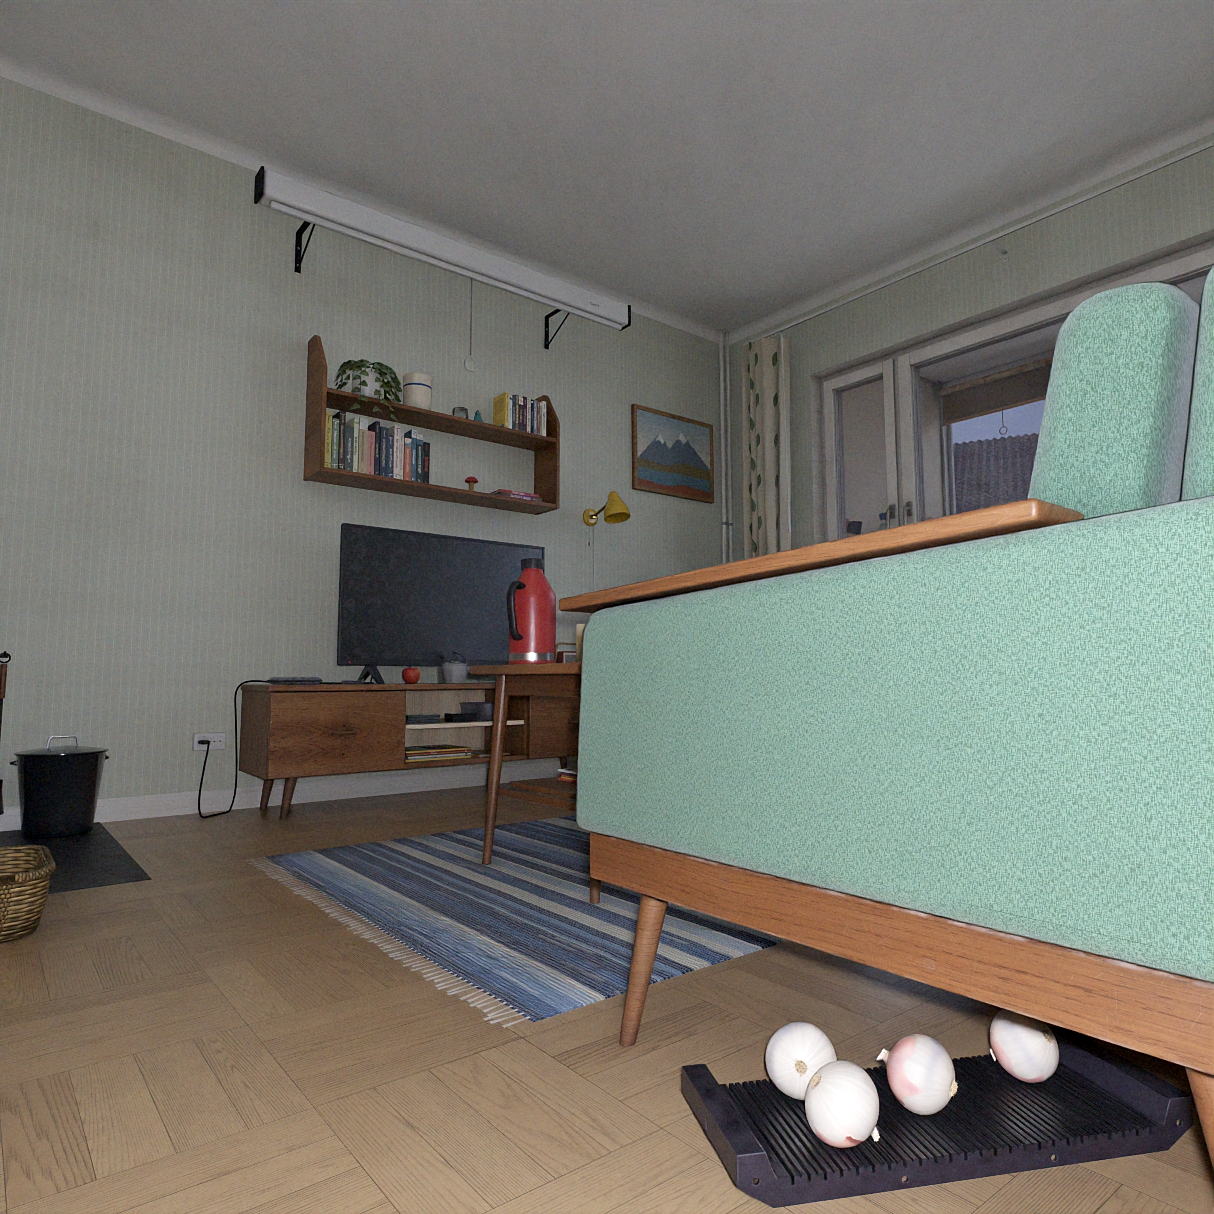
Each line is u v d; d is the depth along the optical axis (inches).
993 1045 35.37
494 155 122.25
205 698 112.92
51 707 101.71
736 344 185.75
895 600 27.74
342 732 108.42
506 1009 45.00
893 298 153.95
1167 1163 30.62
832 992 47.31
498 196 132.67
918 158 123.20
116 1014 44.45
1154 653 21.59
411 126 115.78
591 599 41.15
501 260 132.77
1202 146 109.26
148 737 108.18
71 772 94.11
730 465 181.79
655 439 170.63
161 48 101.34
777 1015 44.11
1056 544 23.74
